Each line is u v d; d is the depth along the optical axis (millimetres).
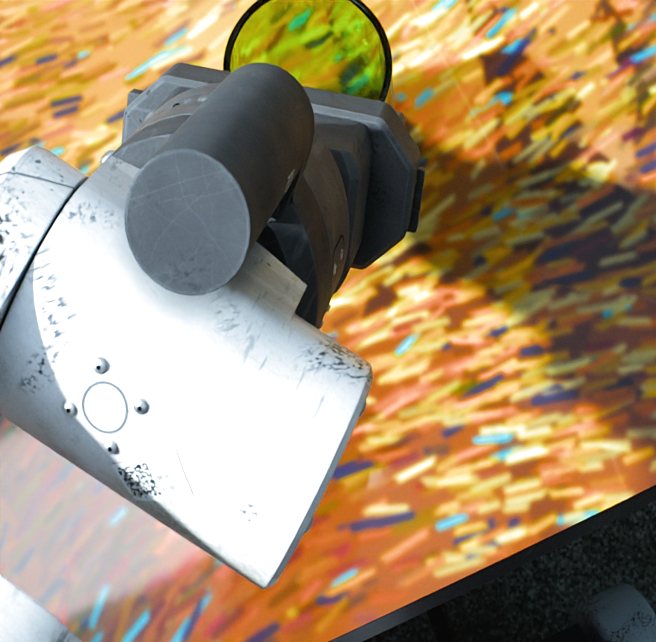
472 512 692
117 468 417
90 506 697
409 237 738
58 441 422
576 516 690
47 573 687
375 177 594
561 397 709
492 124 758
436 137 756
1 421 712
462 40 774
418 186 611
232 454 408
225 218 388
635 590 1233
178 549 690
